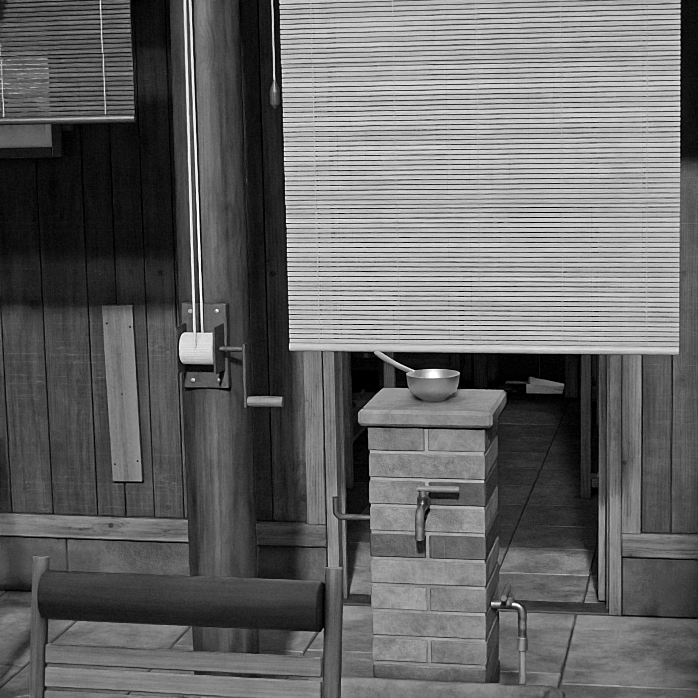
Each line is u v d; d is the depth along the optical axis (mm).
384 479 4116
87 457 6058
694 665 5261
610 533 5722
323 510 5890
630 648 5433
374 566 4151
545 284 4356
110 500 6066
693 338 5572
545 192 4315
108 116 4509
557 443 8469
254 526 4607
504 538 6758
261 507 5957
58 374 6031
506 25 4265
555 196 4312
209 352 4366
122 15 4462
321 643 5550
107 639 5634
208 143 4382
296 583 2698
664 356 5599
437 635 4146
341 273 4458
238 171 4435
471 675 4145
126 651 2767
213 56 4354
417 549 4123
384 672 4188
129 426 5986
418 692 4123
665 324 4312
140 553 6075
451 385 4130
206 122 4375
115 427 5997
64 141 5894
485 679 4141
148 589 2726
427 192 4375
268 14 5685
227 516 4535
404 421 4059
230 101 4392
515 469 7932
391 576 4146
